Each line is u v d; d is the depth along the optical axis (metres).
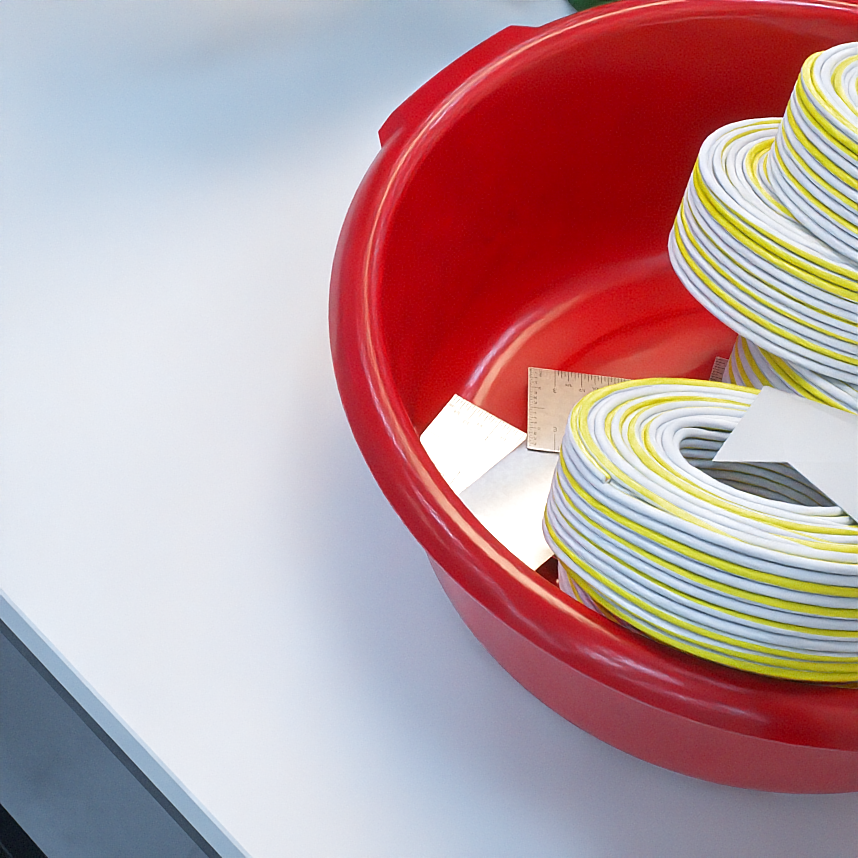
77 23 1.177
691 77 1.018
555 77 0.986
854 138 0.854
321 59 1.164
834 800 0.896
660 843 0.883
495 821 0.887
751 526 0.761
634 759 0.906
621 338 1.043
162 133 1.127
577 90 0.999
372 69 1.160
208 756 0.903
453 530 0.809
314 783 0.896
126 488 0.986
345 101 1.144
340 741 0.908
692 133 1.041
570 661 0.785
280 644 0.937
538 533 0.955
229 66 1.159
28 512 0.977
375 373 0.853
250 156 1.118
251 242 1.081
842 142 0.860
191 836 0.960
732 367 0.946
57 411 1.013
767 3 0.995
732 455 0.810
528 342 1.043
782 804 0.895
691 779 0.901
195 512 0.979
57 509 0.978
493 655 0.909
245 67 1.159
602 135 1.026
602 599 0.786
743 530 0.755
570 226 1.056
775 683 0.771
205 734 0.909
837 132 0.862
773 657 0.759
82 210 1.092
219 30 1.176
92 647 0.934
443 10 1.190
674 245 0.938
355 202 0.918
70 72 1.153
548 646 0.788
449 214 0.976
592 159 1.033
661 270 1.072
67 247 1.076
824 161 0.869
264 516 0.978
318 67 1.160
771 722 0.767
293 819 0.886
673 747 0.859
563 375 1.020
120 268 1.068
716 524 0.755
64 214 1.090
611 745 0.889
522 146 1.000
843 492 0.797
